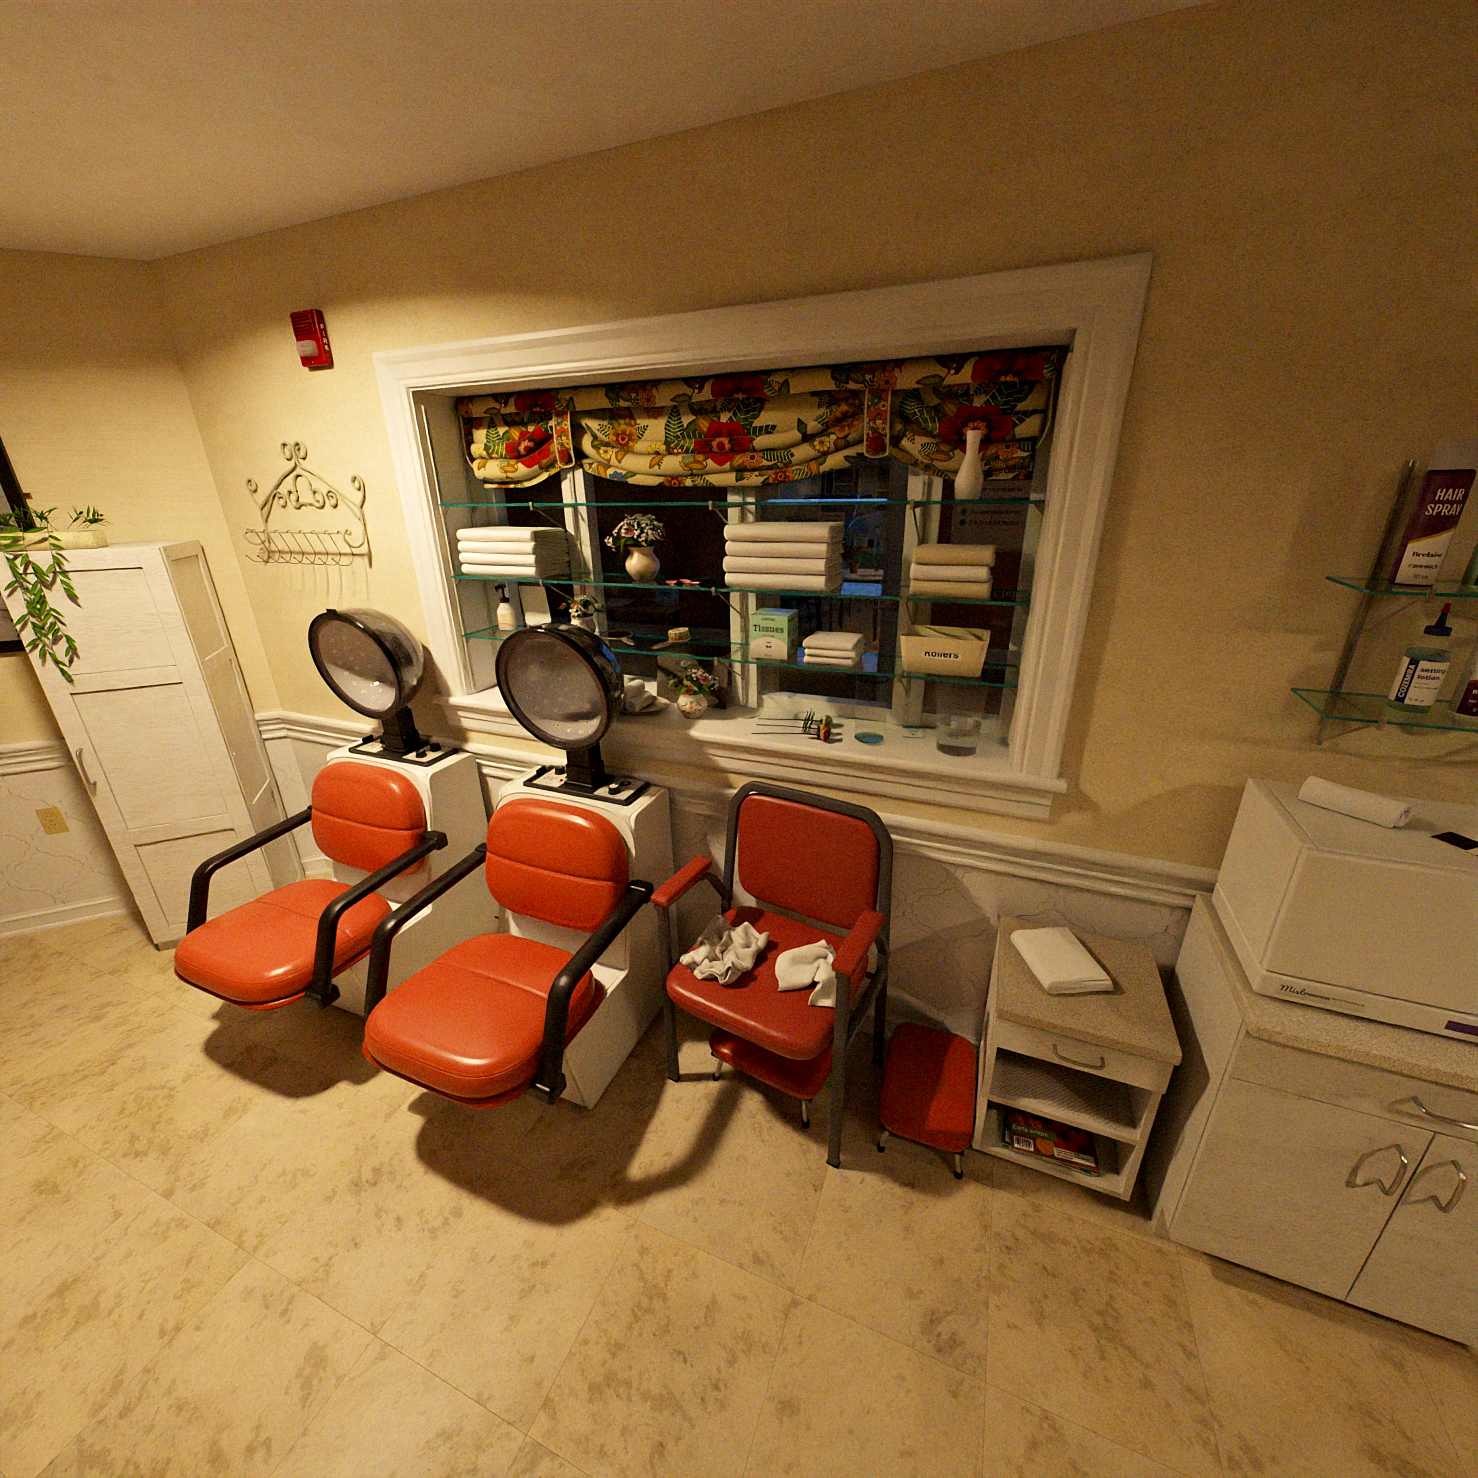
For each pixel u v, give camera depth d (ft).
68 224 6.034
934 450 5.155
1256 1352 4.272
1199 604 4.407
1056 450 4.491
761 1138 5.725
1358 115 3.392
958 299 4.289
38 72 3.865
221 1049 6.736
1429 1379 4.131
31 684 7.789
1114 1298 4.566
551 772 6.892
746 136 4.478
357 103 4.228
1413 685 3.769
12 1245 5.004
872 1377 4.184
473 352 5.801
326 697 8.445
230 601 8.290
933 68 3.970
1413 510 3.575
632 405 6.008
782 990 5.348
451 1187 5.366
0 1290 4.721
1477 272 3.421
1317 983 3.787
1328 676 4.270
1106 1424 3.958
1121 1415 3.995
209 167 5.024
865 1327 4.432
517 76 3.979
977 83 3.923
